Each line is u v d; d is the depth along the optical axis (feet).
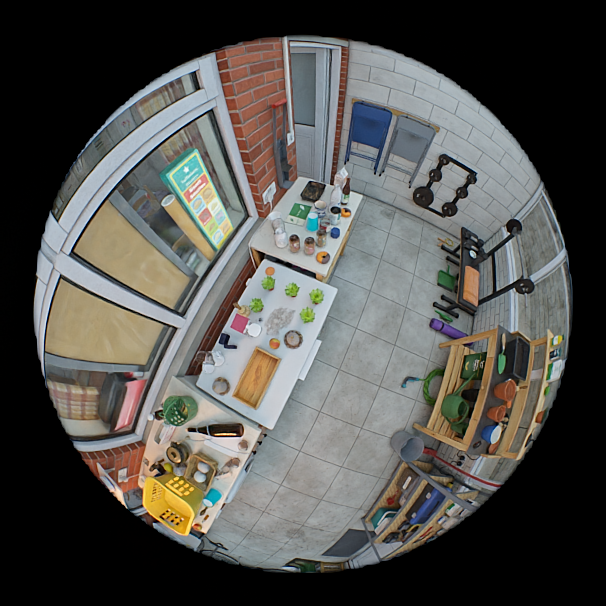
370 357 6.034
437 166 5.216
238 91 1.591
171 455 2.299
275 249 3.921
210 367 3.358
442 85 2.126
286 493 4.648
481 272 6.556
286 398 3.195
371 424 5.355
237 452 2.697
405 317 6.411
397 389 5.668
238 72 1.301
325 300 3.729
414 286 6.769
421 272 6.949
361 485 4.665
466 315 6.347
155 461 2.531
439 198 6.378
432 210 7.074
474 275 5.203
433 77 1.982
